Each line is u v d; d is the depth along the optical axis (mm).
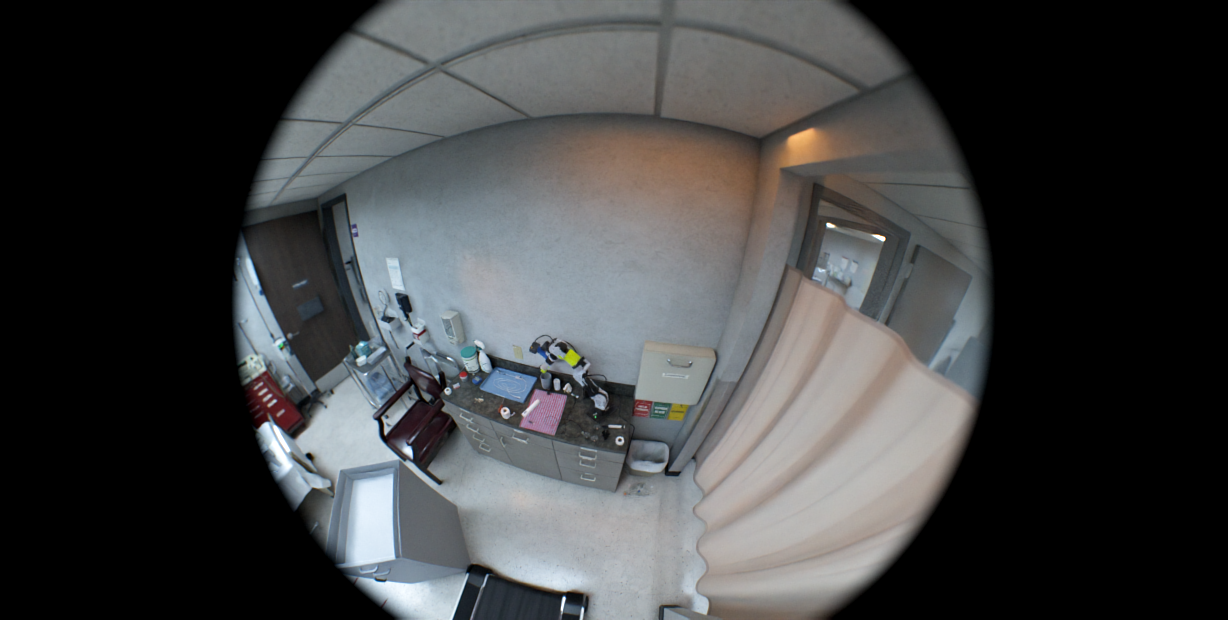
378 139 600
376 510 486
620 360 1409
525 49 323
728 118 652
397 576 354
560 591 745
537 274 1239
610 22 258
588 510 1365
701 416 1275
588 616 605
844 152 325
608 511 1370
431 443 1281
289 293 998
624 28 269
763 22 165
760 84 364
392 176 1054
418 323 1599
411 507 618
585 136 896
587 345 1395
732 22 192
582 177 988
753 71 321
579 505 1398
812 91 294
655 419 1624
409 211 1165
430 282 1394
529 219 1109
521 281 1272
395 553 351
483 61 336
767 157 742
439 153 974
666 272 1134
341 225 1665
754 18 164
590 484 1449
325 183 880
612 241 1106
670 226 1034
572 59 390
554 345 1272
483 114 706
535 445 1259
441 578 593
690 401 1347
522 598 598
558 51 349
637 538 1161
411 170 1029
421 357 1848
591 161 949
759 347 1236
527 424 1204
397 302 1518
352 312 1946
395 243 1298
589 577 863
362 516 419
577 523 1250
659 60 382
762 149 775
